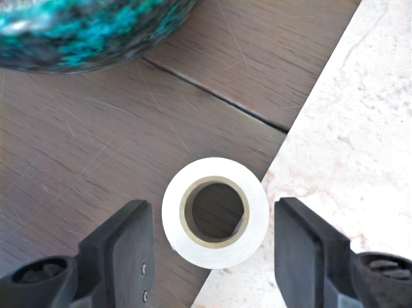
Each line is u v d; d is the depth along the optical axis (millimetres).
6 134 155
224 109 142
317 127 132
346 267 54
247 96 142
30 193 148
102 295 55
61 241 141
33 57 86
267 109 139
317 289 56
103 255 56
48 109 154
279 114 138
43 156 150
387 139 127
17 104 157
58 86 156
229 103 145
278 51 143
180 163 140
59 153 149
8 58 86
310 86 138
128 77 151
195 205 136
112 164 145
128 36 90
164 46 152
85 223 141
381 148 127
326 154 130
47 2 72
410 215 121
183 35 151
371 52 135
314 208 127
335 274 54
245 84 143
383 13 137
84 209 143
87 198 143
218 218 134
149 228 89
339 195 126
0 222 147
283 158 132
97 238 58
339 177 127
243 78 143
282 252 82
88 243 55
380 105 130
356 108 131
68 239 141
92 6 74
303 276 63
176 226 119
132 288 69
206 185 134
